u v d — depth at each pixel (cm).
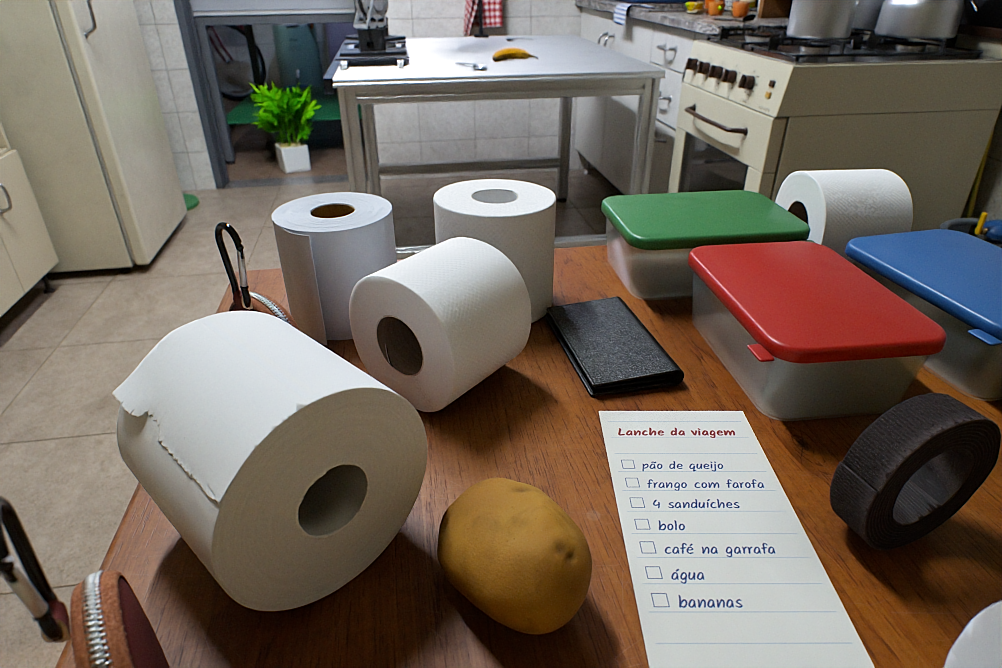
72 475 150.5
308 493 33.9
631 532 36.6
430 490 39.7
